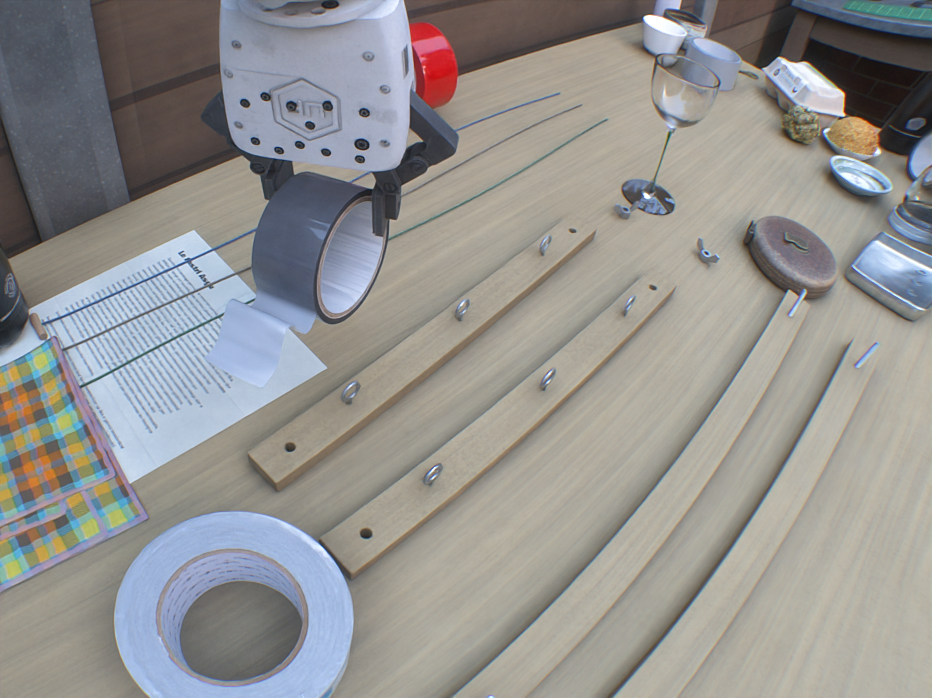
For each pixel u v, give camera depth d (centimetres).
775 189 69.3
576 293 54.9
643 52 97.9
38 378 46.8
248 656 33.2
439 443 44.2
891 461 40.6
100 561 37.1
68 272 56.2
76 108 53.6
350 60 29.1
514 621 34.6
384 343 50.7
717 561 36.1
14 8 44.0
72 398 45.1
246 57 30.5
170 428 44.7
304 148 34.6
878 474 39.8
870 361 46.7
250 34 29.3
